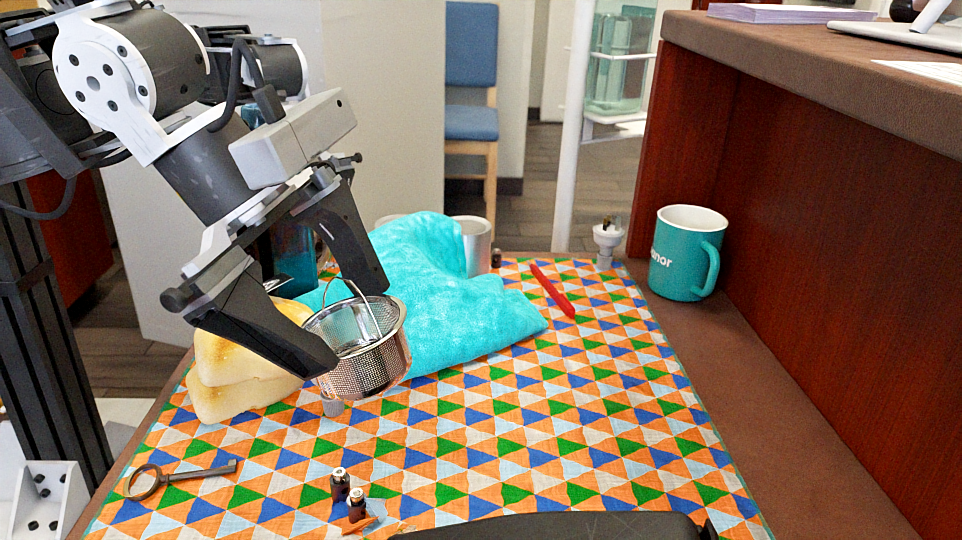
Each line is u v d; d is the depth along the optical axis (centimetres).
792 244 61.4
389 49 164.5
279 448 49.4
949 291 42.2
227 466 46.6
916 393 45.1
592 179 345.2
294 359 37.3
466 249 72.4
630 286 75.9
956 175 41.7
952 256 42.0
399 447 50.0
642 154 77.5
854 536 43.9
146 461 47.6
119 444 83.1
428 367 56.9
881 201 48.9
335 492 44.2
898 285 47.0
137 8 74.4
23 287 63.7
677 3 424.4
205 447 49.2
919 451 44.7
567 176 94.0
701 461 49.8
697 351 63.9
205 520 43.0
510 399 55.8
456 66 275.8
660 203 79.7
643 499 46.1
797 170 60.7
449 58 274.7
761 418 54.9
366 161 162.3
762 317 67.0
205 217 35.5
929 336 43.9
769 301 65.6
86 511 43.4
